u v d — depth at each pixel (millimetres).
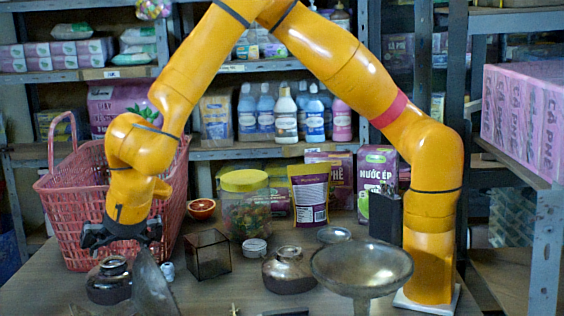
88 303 1106
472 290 1423
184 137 1424
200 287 1142
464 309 1009
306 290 1097
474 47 2306
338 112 2415
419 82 1510
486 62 2513
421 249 986
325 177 1385
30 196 2952
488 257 1209
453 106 1195
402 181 1480
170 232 1258
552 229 763
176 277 1190
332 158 1464
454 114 1200
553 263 779
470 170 1238
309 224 1400
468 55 2419
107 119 2596
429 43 1468
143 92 2585
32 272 1252
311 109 2416
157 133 814
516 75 955
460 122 1182
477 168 1236
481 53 2312
